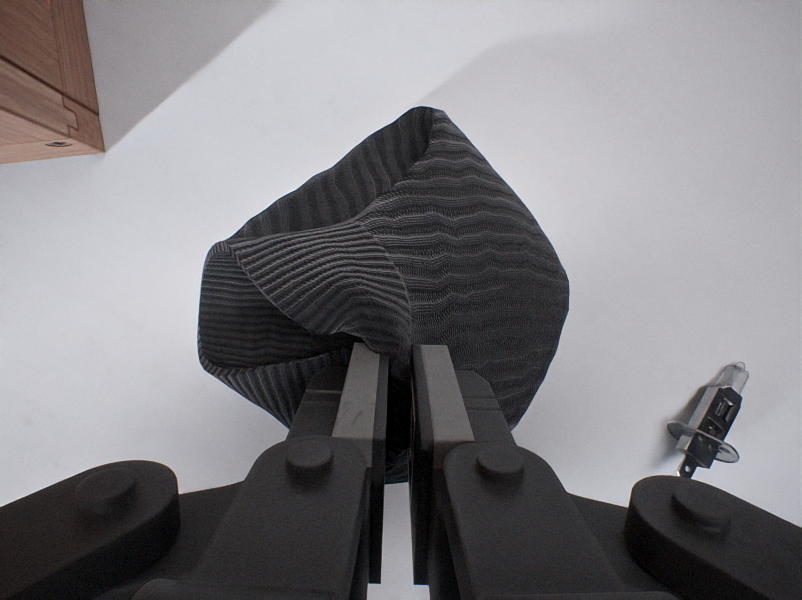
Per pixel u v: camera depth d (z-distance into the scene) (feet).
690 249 0.617
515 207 0.499
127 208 0.566
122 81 0.561
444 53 0.586
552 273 0.536
